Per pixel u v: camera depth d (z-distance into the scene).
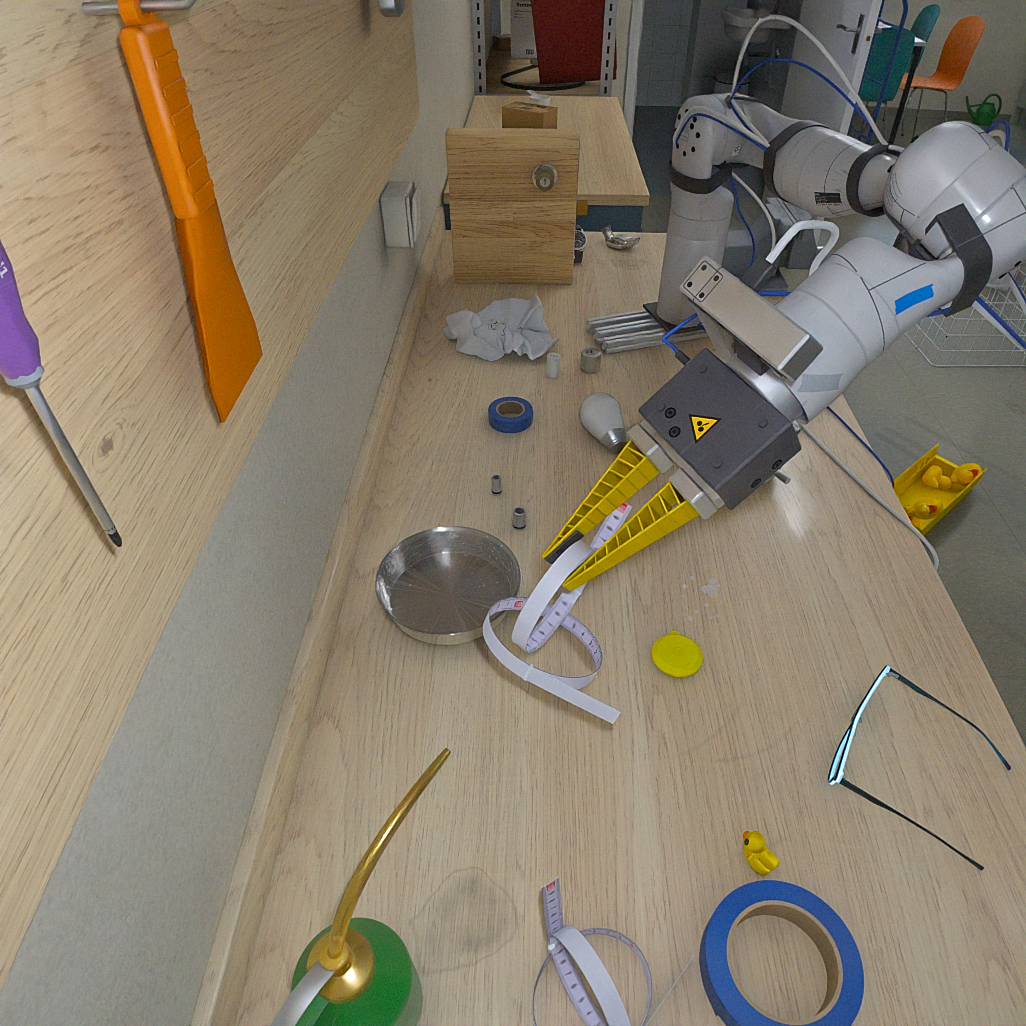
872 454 0.943
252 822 0.534
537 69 2.494
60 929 0.313
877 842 0.569
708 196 0.993
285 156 0.506
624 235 1.425
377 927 0.457
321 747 0.634
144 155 0.321
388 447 0.953
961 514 2.176
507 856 0.565
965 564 2.021
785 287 1.278
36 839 0.257
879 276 0.422
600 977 0.422
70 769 0.279
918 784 0.605
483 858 0.564
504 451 0.946
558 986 0.497
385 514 0.857
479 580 0.764
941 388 2.698
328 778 0.613
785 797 0.599
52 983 0.306
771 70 4.677
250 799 0.543
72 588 0.280
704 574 0.786
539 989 0.495
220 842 0.488
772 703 0.667
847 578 0.781
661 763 0.623
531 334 1.149
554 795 0.602
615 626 0.734
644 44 5.505
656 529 0.476
